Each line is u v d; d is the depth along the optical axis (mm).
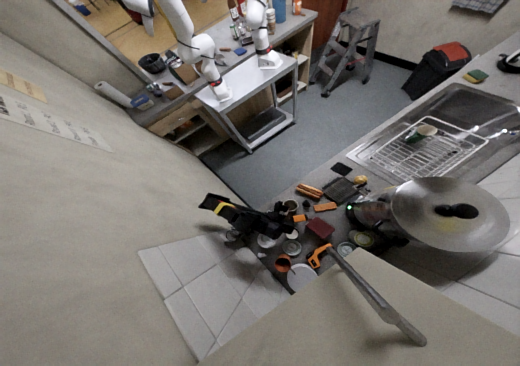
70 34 964
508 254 360
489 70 871
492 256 376
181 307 305
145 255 343
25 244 228
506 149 722
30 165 333
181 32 771
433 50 1496
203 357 263
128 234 363
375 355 105
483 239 327
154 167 789
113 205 402
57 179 351
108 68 1178
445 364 82
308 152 1879
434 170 726
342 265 166
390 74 2053
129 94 1384
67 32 953
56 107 602
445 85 888
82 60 1075
